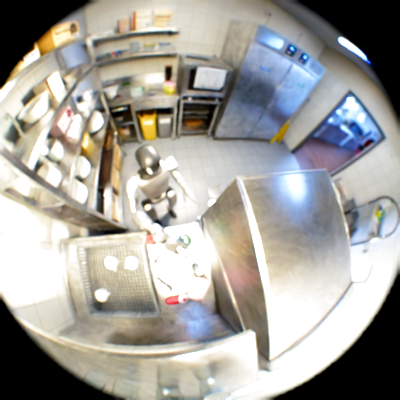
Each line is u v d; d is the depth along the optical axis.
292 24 0.613
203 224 0.880
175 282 0.790
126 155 2.049
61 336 0.259
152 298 0.715
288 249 0.345
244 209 0.382
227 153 2.355
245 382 0.124
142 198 1.843
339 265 0.342
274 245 0.344
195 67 1.091
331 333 0.160
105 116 1.212
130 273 0.758
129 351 0.358
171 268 0.822
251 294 0.357
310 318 0.250
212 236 0.721
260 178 0.420
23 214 0.387
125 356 0.153
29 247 0.382
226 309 0.599
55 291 0.463
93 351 0.133
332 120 2.635
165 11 0.582
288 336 0.225
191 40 1.127
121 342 0.414
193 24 0.883
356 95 0.759
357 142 3.750
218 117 1.969
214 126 2.183
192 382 0.129
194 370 0.155
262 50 0.848
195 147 2.296
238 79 1.252
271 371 0.148
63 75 0.526
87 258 0.735
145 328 0.609
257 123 2.049
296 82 1.202
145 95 1.421
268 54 0.884
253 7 0.535
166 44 1.029
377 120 0.559
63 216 0.780
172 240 0.664
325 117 1.584
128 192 0.713
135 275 0.765
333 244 0.375
